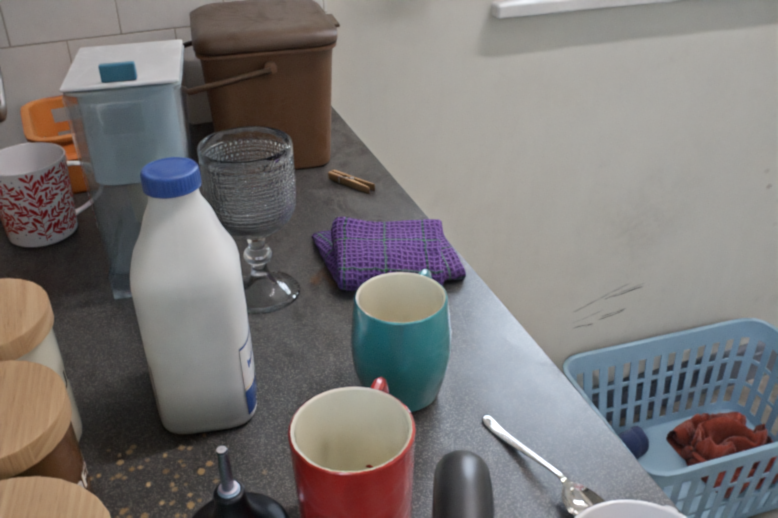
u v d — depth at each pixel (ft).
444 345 1.960
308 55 3.100
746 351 6.063
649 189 5.178
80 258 2.772
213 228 1.803
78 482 1.582
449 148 4.483
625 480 1.839
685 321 6.007
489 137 4.538
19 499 1.291
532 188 4.835
